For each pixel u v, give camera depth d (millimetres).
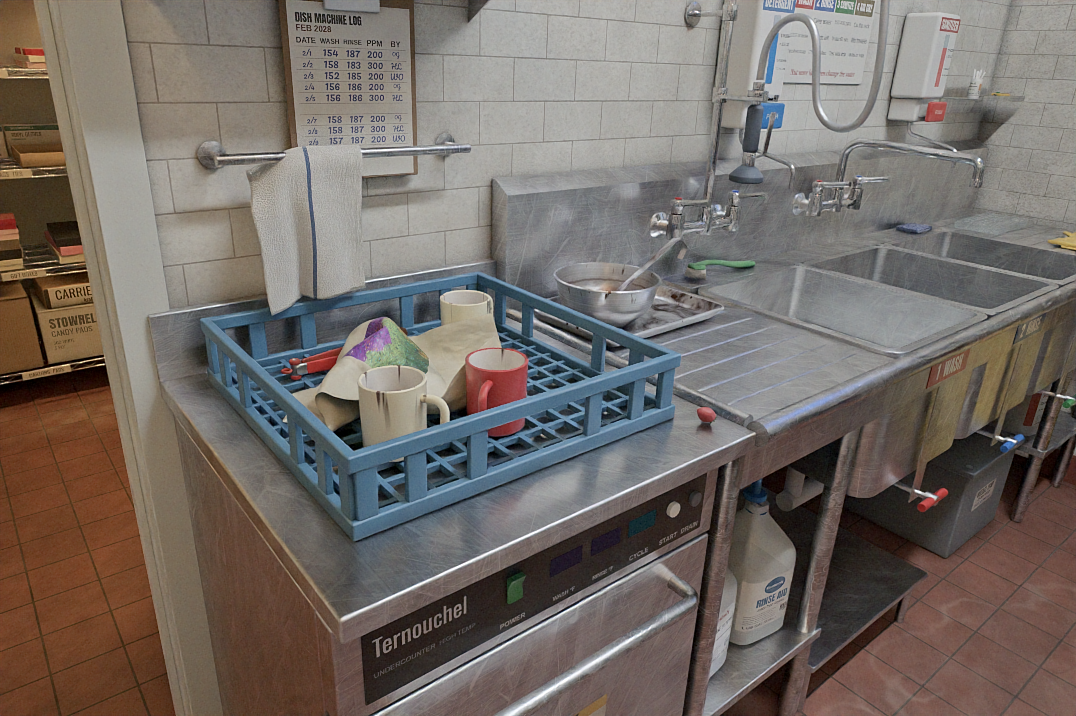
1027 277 1849
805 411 1063
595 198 1500
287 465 880
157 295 1067
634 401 982
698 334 1389
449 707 851
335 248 1135
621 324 1365
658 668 1141
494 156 1375
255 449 925
